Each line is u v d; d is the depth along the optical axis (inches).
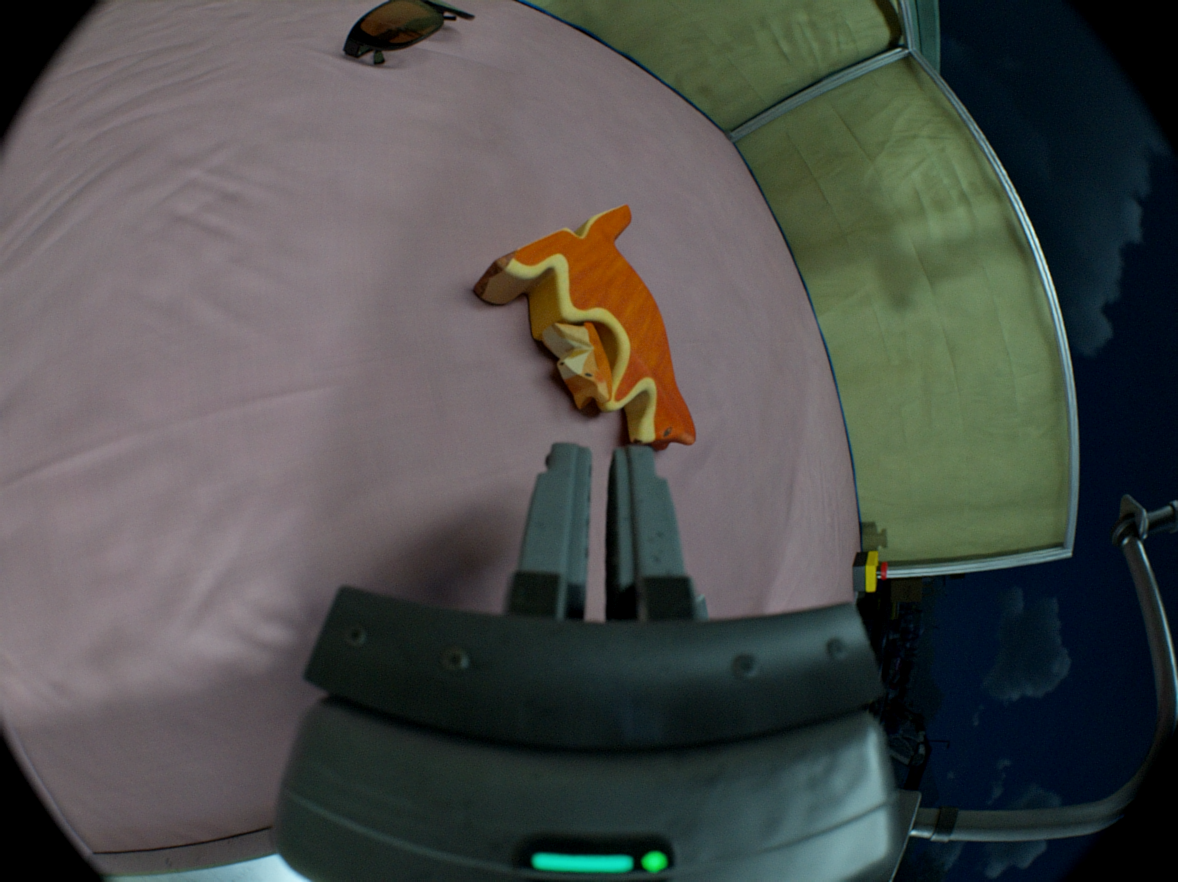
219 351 3.39
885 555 25.76
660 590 2.36
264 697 2.88
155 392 2.61
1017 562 14.24
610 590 3.05
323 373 4.53
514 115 8.04
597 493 7.59
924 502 22.36
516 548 6.19
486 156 7.15
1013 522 15.40
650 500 3.12
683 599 2.29
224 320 3.45
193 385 3.08
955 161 12.56
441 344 5.92
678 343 10.65
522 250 5.91
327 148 4.54
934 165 14.22
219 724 2.19
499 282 5.99
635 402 7.99
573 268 6.64
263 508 3.66
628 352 7.26
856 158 19.18
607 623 1.97
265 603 3.37
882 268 21.49
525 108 8.41
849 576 23.11
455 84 6.78
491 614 1.98
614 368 7.29
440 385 5.80
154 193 2.12
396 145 5.58
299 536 3.95
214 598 2.85
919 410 21.76
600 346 6.88
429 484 5.42
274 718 2.85
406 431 5.31
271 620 3.36
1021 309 12.64
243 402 3.64
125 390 2.21
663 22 13.09
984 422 17.25
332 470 4.45
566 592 2.38
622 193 10.57
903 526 24.45
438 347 5.87
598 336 7.42
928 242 17.51
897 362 22.68
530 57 9.27
